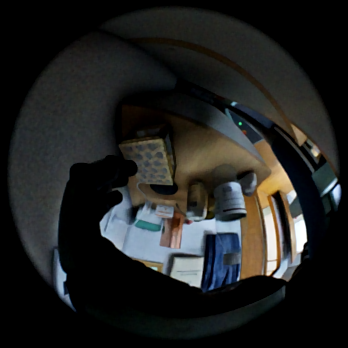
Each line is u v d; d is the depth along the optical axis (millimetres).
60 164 60
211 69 112
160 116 149
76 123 67
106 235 235
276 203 1604
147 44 51
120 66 74
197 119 172
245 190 196
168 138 177
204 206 215
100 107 97
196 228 785
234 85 137
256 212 1167
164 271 482
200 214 201
